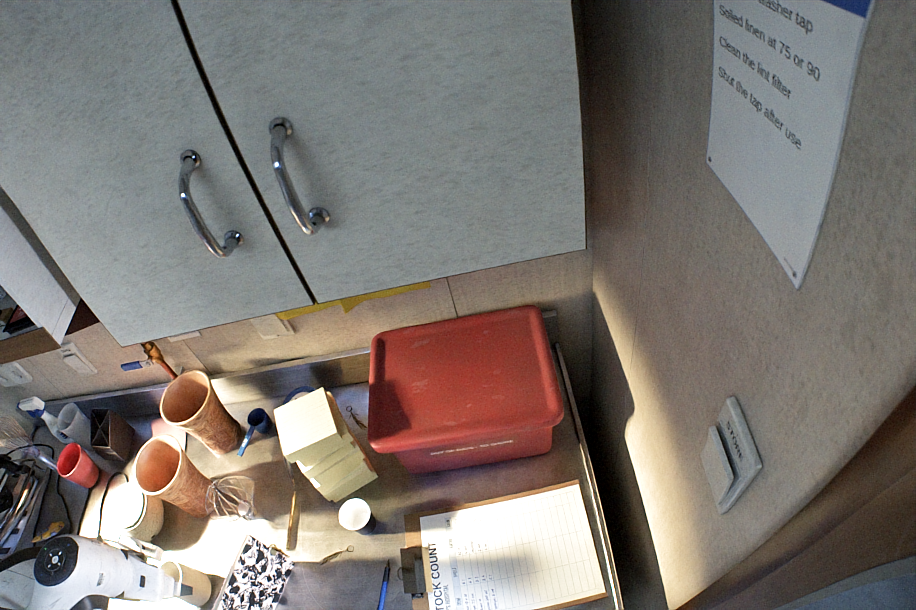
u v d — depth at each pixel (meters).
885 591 1.152
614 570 0.739
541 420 0.790
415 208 0.467
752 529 0.374
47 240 0.423
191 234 0.455
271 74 0.356
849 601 1.166
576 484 0.870
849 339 0.222
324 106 0.384
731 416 0.394
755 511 0.369
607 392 1.045
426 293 0.972
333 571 0.829
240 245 0.469
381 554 0.843
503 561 0.797
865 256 0.197
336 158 0.420
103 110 0.341
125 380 1.082
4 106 0.310
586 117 0.736
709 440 0.431
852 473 0.203
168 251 0.465
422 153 0.427
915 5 0.128
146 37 0.307
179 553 0.875
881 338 0.190
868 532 0.185
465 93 0.390
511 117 0.410
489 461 0.924
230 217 0.448
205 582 0.801
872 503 0.181
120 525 0.838
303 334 1.021
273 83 0.362
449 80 0.381
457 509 0.879
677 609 0.588
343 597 0.791
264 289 0.519
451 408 0.840
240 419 1.102
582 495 0.854
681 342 0.534
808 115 0.218
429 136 0.415
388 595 0.786
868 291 0.198
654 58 0.425
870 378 0.202
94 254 0.450
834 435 0.242
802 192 0.247
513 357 0.888
